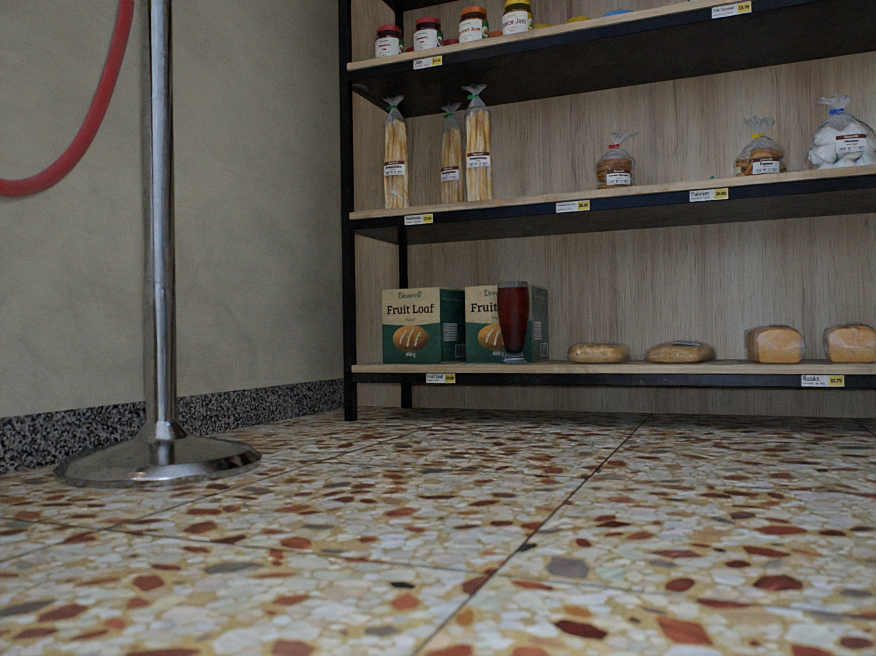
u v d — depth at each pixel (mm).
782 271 1739
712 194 1483
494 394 2046
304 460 1230
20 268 1179
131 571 649
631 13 1540
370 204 2198
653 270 1852
